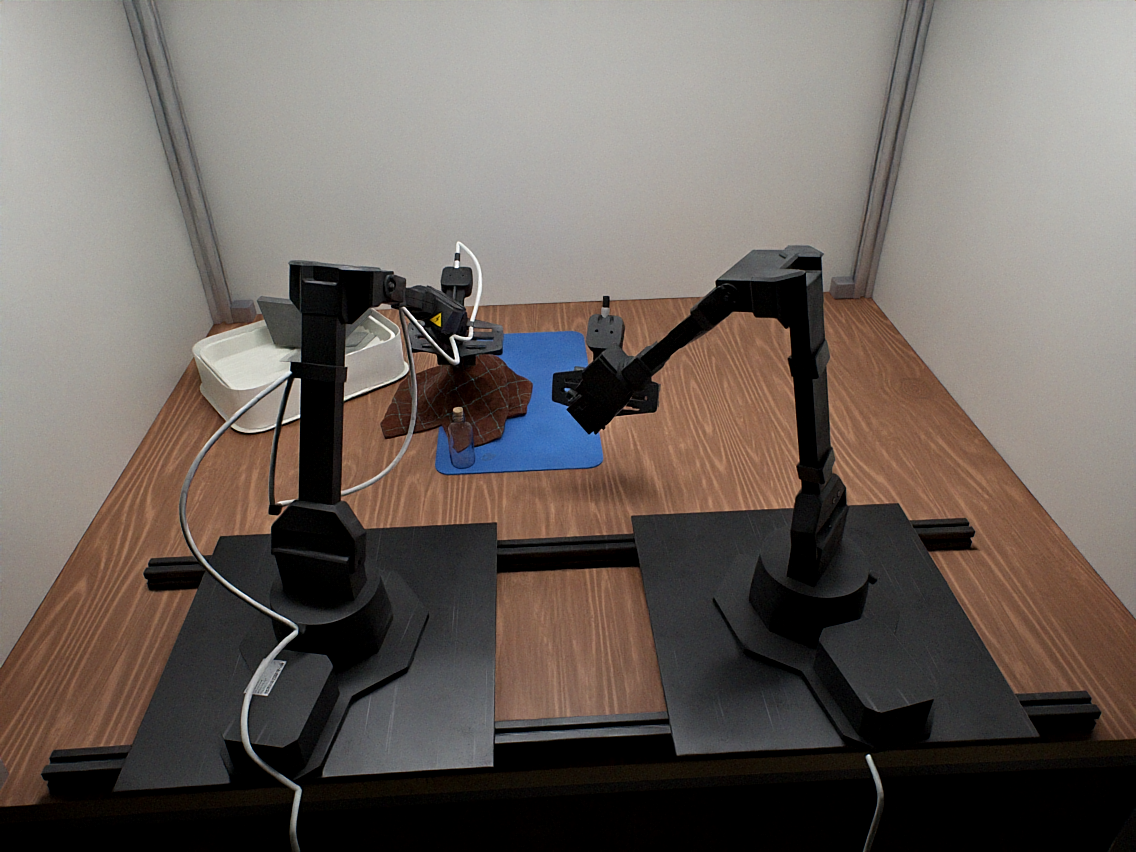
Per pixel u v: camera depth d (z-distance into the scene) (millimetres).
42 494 1139
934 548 1181
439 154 1648
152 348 1486
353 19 1511
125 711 983
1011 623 1070
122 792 861
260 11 1496
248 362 1557
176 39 1514
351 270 876
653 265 1802
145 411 1449
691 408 1485
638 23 1539
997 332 1350
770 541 1026
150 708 942
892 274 1721
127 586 1149
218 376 1456
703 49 1570
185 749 898
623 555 1163
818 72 1604
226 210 1687
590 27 1539
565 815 1677
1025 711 928
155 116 1547
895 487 1296
